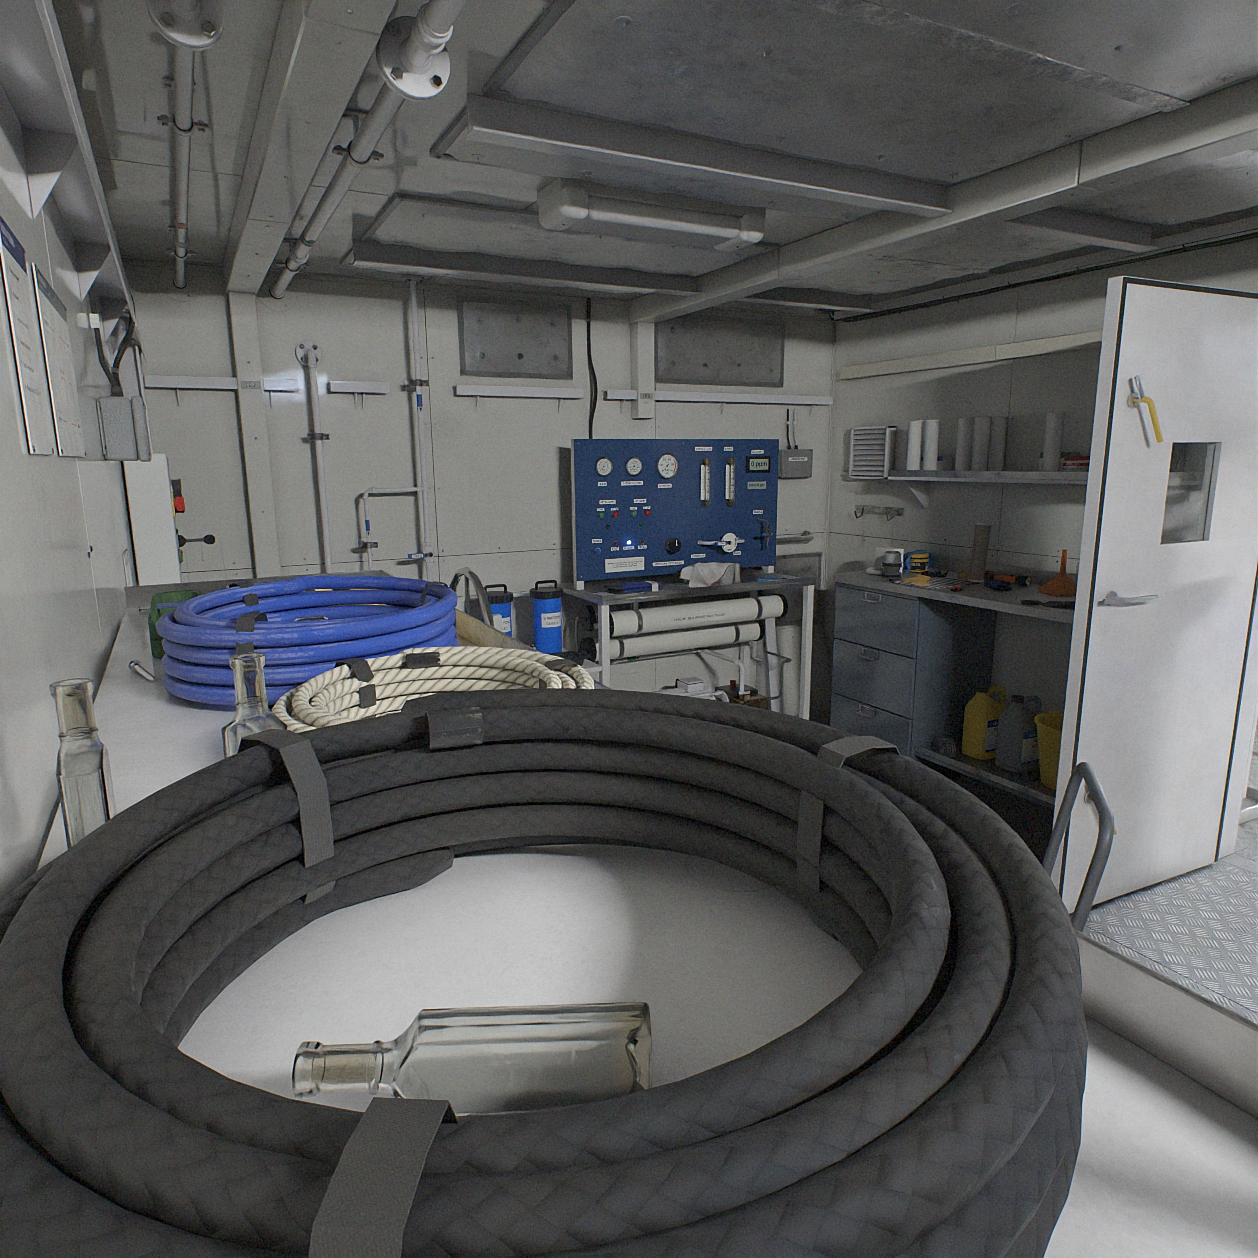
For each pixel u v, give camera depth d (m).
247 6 1.377
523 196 2.388
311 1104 0.243
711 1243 0.194
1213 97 1.738
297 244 2.574
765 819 0.520
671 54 1.490
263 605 1.206
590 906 0.540
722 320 4.229
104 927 0.338
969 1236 0.221
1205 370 2.523
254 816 0.464
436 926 0.518
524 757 0.573
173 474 3.242
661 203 2.359
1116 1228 0.312
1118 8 1.350
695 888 0.561
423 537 3.734
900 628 3.681
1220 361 2.546
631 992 0.453
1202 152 1.798
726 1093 0.240
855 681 3.969
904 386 4.184
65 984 0.313
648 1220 0.203
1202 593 2.720
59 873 0.354
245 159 2.074
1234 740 2.951
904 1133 0.224
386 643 0.992
